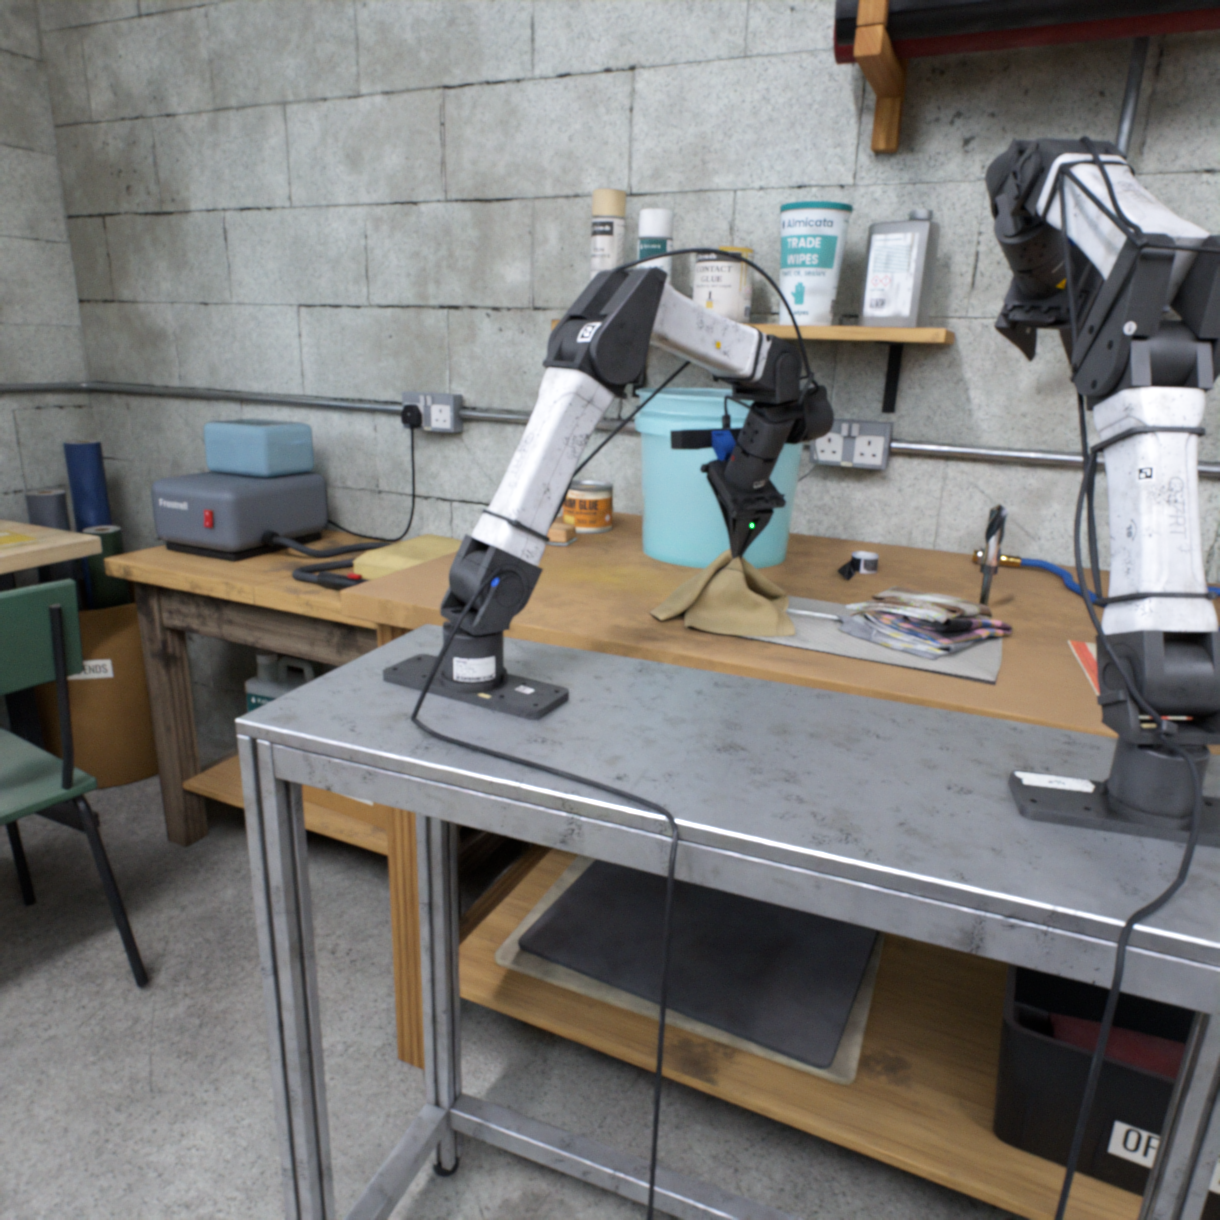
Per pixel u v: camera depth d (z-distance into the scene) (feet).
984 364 5.131
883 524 5.604
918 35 4.282
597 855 2.337
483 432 6.693
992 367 5.118
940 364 5.230
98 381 8.357
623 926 5.164
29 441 7.990
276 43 6.592
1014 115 4.763
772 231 5.441
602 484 5.740
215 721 8.901
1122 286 2.208
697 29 5.325
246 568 6.221
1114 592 2.324
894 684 3.215
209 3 6.756
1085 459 2.433
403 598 4.058
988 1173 3.770
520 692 2.897
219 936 6.052
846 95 5.077
